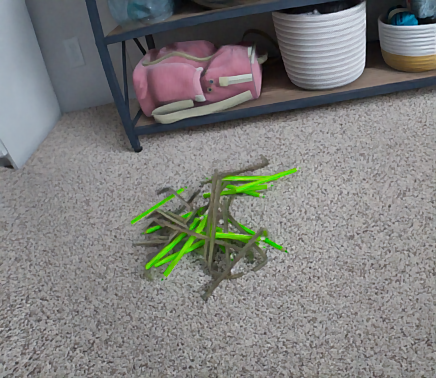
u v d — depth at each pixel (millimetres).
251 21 1384
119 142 1116
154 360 487
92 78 1326
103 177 949
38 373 467
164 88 1014
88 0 841
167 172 962
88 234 744
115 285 625
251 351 525
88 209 827
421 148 985
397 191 854
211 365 496
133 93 1390
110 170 979
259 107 1087
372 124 1110
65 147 1104
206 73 1050
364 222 781
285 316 589
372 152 992
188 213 810
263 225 784
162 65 1025
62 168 991
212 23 1355
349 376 486
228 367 492
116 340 511
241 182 924
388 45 1193
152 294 619
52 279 617
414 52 1157
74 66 1282
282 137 1083
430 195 837
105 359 479
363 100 1227
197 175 950
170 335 538
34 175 954
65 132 1201
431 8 1150
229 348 530
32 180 934
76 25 1223
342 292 633
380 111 1165
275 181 917
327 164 963
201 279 658
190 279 658
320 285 646
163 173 961
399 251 702
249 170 962
